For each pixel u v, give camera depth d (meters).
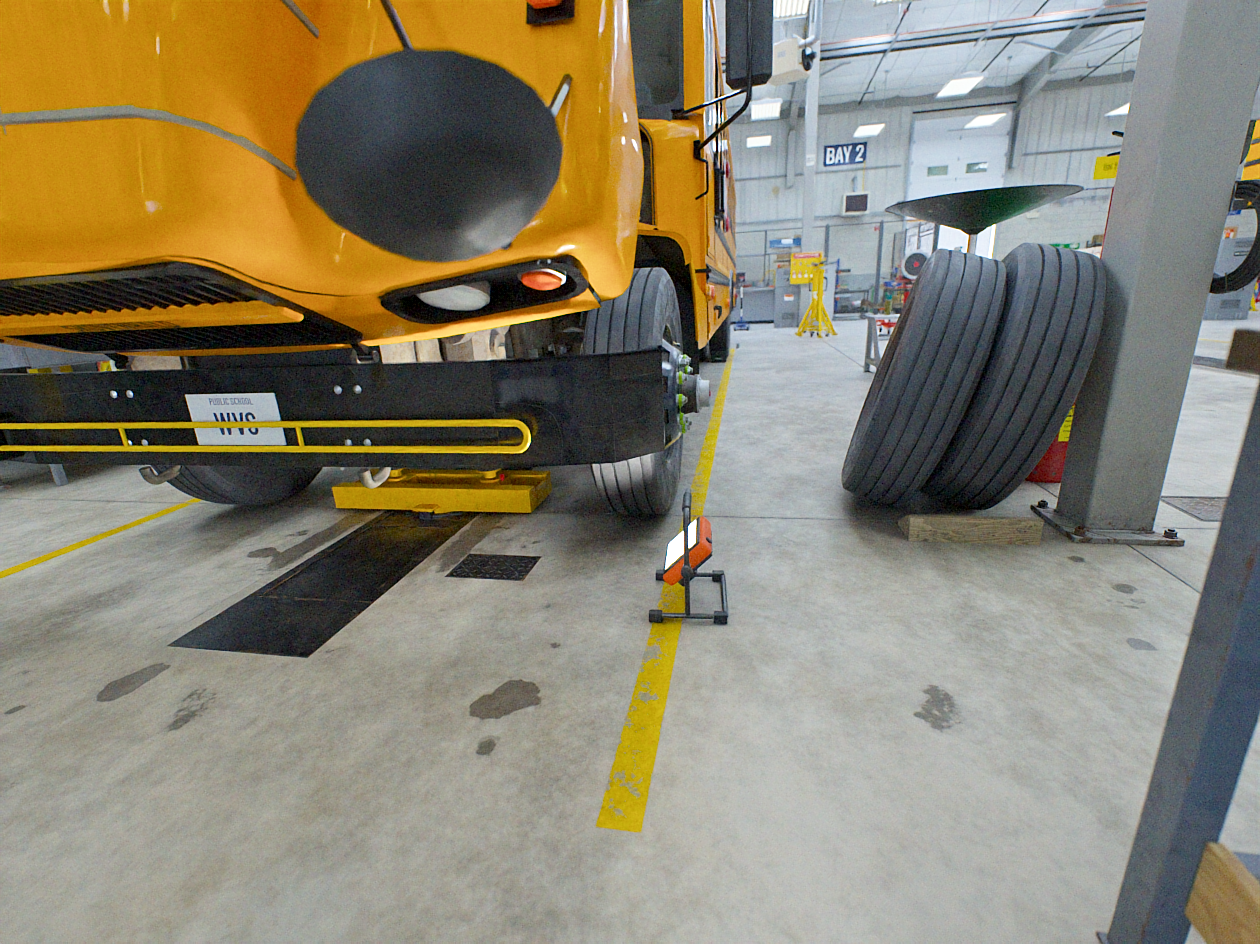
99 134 0.909
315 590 2.014
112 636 1.772
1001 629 1.578
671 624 1.682
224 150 0.963
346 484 2.774
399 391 1.530
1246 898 0.641
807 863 0.966
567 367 1.462
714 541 2.226
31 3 0.872
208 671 1.572
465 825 1.068
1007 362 1.858
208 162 0.953
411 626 1.742
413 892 0.951
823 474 2.950
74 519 2.850
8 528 2.771
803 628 1.630
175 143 0.924
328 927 0.904
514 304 1.354
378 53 1.117
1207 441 3.175
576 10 1.064
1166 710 1.259
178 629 1.793
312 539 2.447
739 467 3.138
